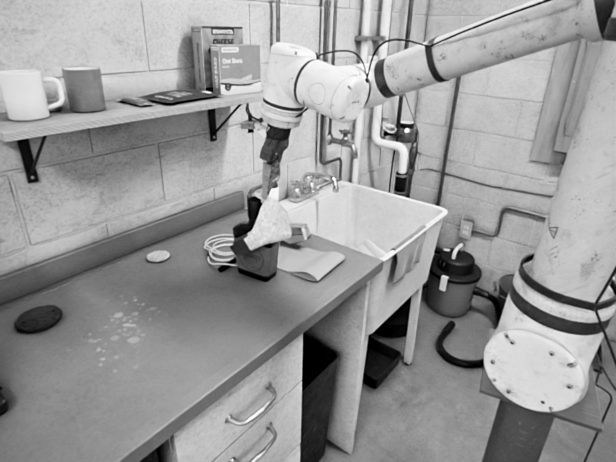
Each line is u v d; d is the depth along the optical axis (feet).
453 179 8.784
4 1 3.040
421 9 7.850
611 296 2.274
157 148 4.365
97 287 3.795
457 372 7.025
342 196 6.680
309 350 5.303
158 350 3.090
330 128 6.399
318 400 4.883
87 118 3.089
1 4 3.031
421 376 6.926
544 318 2.260
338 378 5.290
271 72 3.067
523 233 8.242
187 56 4.330
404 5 7.344
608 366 7.226
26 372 2.860
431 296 8.472
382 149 8.162
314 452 5.297
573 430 6.041
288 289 3.848
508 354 2.434
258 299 3.697
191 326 3.345
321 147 6.379
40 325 3.234
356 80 2.799
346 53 6.425
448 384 6.782
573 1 2.223
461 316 8.402
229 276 4.019
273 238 3.648
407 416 6.203
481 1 7.454
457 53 2.663
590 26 2.203
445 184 8.925
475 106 8.066
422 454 5.650
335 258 4.251
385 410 6.291
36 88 2.927
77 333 3.232
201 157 4.825
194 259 4.289
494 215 8.485
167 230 4.651
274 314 3.512
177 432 2.725
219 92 4.201
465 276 8.018
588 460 5.616
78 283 3.844
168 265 4.171
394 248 4.857
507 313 2.502
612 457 5.662
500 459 3.553
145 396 2.707
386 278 4.967
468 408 6.359
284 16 5.223
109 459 2.309
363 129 7.435
